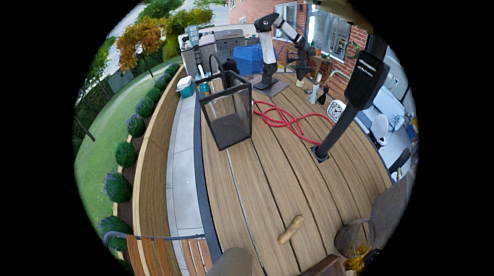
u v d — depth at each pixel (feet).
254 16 9.814
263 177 1.081
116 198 1.367
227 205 0.934
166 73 6.370
